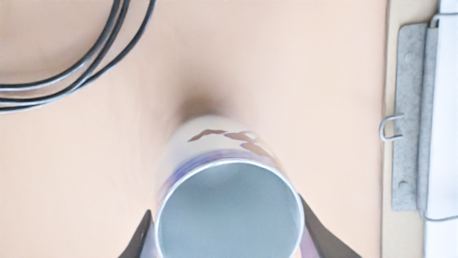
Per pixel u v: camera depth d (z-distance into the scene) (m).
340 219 0.301
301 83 0.268
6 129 0.252
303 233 0.207
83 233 0.277
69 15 0.238
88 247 0.281
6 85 0.235
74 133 0.258
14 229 0.270
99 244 0.281
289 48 0.260
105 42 0.241
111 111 0.257
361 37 0.265
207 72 0.258
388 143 0.285
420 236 0.310
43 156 0.259
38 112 0.251
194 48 0.253
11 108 0.245
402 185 0.294
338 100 0.275
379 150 0.289
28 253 0.276
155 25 0.246
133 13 0.242
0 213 0.266
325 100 0.273
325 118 0.277
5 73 0.243
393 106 0.277
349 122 0.280
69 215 0.273
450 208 0.303
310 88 0.270
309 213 0.207
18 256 0.276
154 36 0.248
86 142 0.260
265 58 0.260
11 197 0.264
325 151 0.284
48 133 0.256
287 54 0.261
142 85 0.255
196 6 0.246
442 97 0.277
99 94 0.253
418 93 0.276
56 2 0.236
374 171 0.293
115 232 0.280
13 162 0.258
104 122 0.258
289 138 0.278
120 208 0.276
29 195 0.265
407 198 0.298
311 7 0.255
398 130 0.282
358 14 0.260
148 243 0.206
